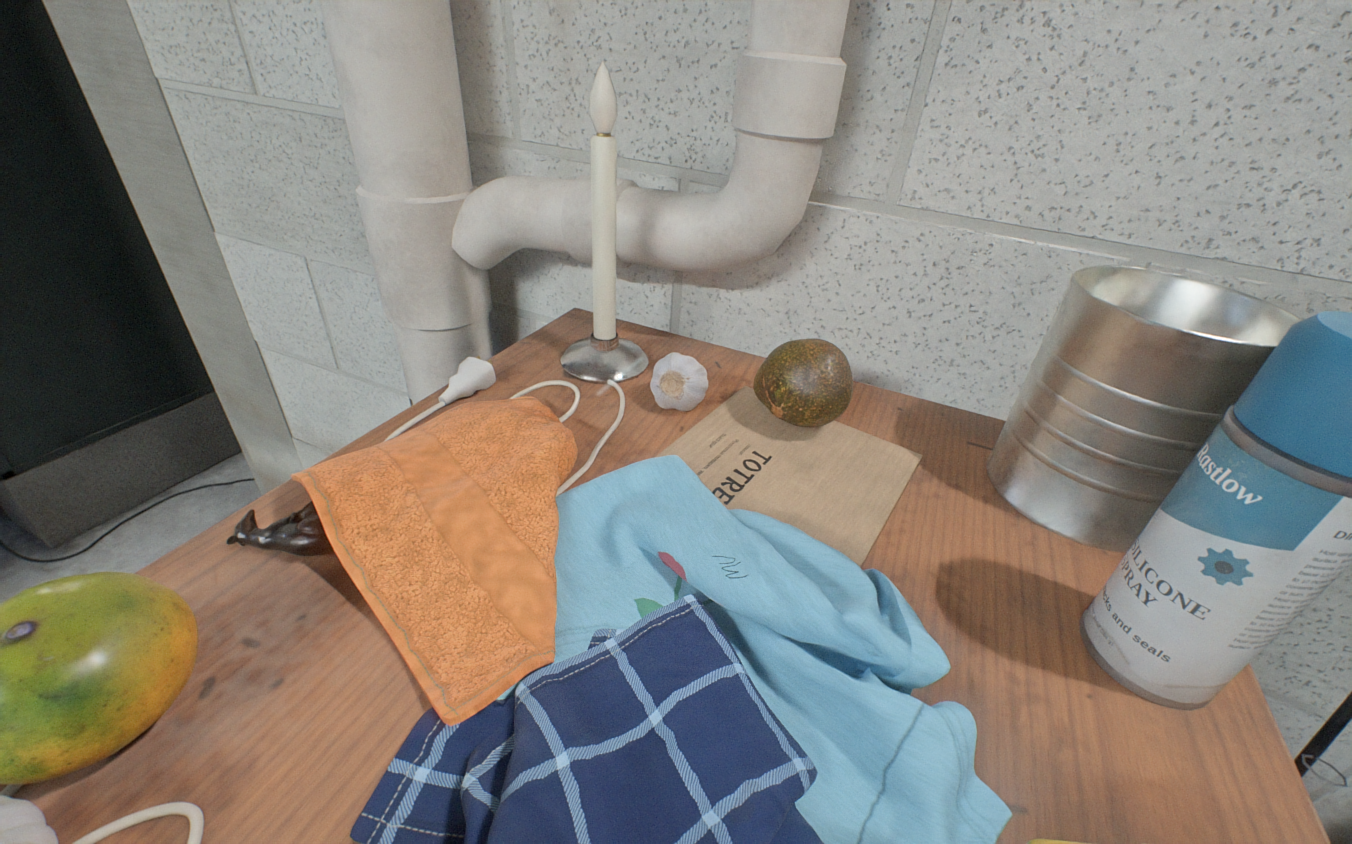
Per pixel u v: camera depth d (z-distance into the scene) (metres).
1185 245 0.449
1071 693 0.308
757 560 0.313
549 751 0.237
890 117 0.486
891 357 0.586
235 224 0.895
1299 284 0.436
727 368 0.578
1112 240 0.466
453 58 0.566
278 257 0.892
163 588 0.258
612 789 0.236
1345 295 0.429
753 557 0.316
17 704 0.206
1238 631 0.271
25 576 1.230
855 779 0.260
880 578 0.327
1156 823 0.257
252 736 0.257
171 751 0.249
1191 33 0.393
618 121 0.579
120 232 1.244
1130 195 0.448
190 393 1.458
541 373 0.540
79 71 0.863
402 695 0.277
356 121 0.552
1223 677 0.289
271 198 0.834
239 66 0.737
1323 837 0.258
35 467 1.224
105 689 0.221
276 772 0.246
